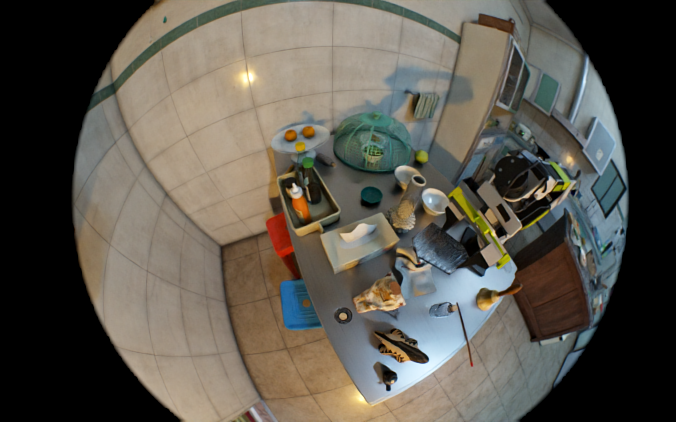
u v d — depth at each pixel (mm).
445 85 911
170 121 366
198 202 752
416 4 373
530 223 248
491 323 720
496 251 198
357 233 394
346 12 388
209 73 354
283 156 740
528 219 247
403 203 422
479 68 618
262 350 658
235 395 234
